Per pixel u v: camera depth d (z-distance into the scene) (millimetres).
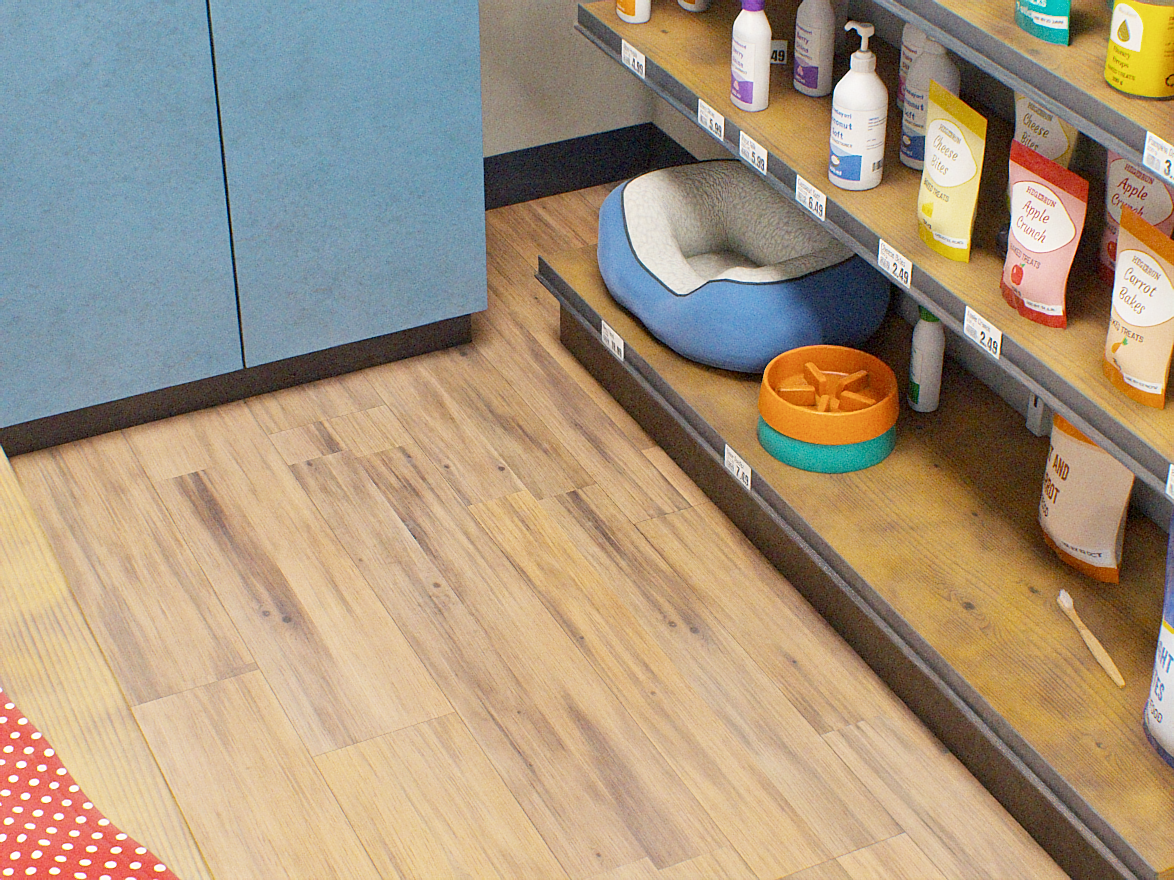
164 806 1290
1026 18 2297
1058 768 2414
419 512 3104
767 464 2918
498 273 3688
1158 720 2390
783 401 2881
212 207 3112
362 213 3228
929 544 2766
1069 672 2553
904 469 2907
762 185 3293
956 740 2655
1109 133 2155
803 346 3058
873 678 2795
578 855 2528
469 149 3257
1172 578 2362
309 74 3076
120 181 3027
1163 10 2110
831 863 2517
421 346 3458
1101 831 2349
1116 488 2625
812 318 3043
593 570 2989
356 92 3124
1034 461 2923
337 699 2762
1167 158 2080
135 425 3293
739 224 3314
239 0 2973
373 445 3249
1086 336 2411
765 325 3026
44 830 1271
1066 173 2342
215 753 2677
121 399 3260
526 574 2981
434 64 3158
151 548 3033
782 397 2936
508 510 3108
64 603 1454
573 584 2962
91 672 1394
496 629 2881
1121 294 2278
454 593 2946
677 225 3291
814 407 2941
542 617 2902
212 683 2789
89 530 3069
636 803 2601
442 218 3296
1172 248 2209
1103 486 2629
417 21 3111
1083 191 2327
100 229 3050
